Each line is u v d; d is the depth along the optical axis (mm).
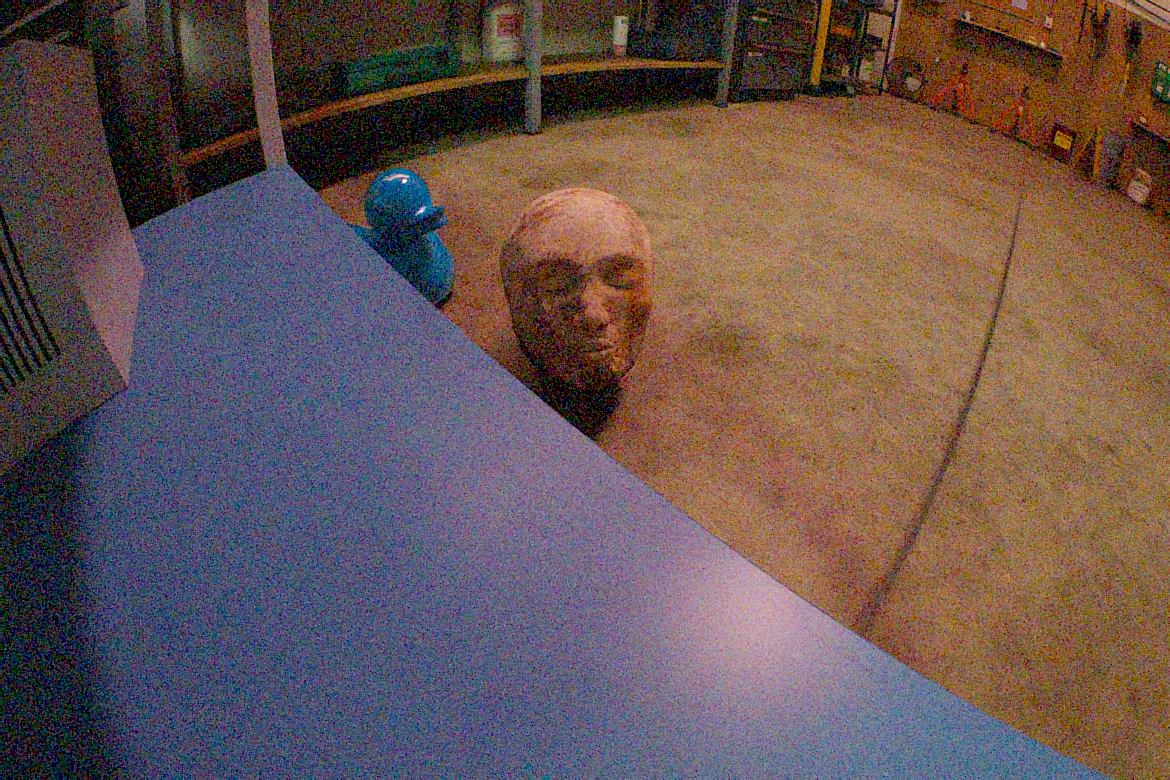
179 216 437
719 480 491
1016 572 391
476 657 139
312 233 383
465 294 728
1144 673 254
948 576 397
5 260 99
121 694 77
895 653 338
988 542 425
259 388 225
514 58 1722
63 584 95
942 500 474
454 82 1225
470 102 1866
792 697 135
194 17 834
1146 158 3170
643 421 550
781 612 161
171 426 191
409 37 1499
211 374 228
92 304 171
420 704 122
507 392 244
